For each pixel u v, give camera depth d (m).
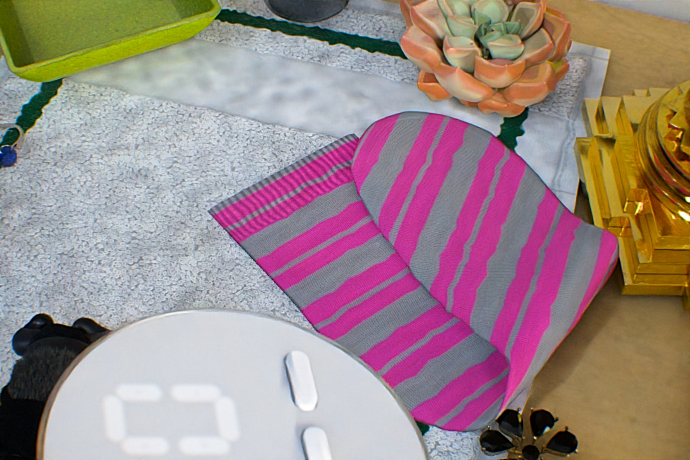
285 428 0.152
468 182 0.404
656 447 0.340
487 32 0.432
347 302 0.369
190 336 0.158
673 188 0.374
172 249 0.387
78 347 0.323
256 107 0.433
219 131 0.425
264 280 0.378
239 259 0.384
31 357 0.311
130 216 0.397
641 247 0.374
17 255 0.385
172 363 0.154
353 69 0.448
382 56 0.454
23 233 0.392
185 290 0.375
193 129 0.426
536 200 0.399
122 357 0.152
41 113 0.432
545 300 0.351
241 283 0.377
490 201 0.398
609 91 0.447
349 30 0.465
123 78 0.445
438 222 0.389
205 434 0.147
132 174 0.410
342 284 0.374
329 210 0.395
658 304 0.376
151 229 0.393
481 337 0.347
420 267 0.376
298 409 0.154
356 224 0.391
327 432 0.153
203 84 0.442
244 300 0.372
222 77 0.445
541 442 0.342
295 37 0.461
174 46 0.458
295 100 0.436
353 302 0.369
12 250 0.387
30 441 0.291
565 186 0.406
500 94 0.419
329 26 0.466
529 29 0.426
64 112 0.432
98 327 0.336
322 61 0.451
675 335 0.368
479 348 0.357
